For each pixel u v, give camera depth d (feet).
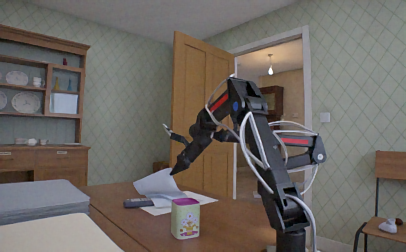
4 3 7.103
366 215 5.718
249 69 15.739
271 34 8.222
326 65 6.742
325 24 6.806
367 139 5.840
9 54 7.117
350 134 6.157
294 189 1.630
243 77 17.933
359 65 6.073
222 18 8.880
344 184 6.179
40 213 2.054
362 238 5.735
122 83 9.946
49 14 8.035
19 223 1.768
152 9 8.258
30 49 7.532
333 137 6.488
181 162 2.789
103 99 9.358
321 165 6.686
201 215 2.465
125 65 10.063
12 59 6.810
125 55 10.074
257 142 1.725
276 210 1.506
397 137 5.351
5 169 5.943
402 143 5.268
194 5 7.985
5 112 6.536
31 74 7.543
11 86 6.739
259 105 1.999
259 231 2.044
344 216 6.108
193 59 7.799
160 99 11.248
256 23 8.739
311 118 6.957
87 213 2.334
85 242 1.528
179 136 2.771
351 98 6.189
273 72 16.295
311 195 6.802
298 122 15.086
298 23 7.466
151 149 10.808
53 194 2.471
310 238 6.716
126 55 10.106
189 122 7.577
